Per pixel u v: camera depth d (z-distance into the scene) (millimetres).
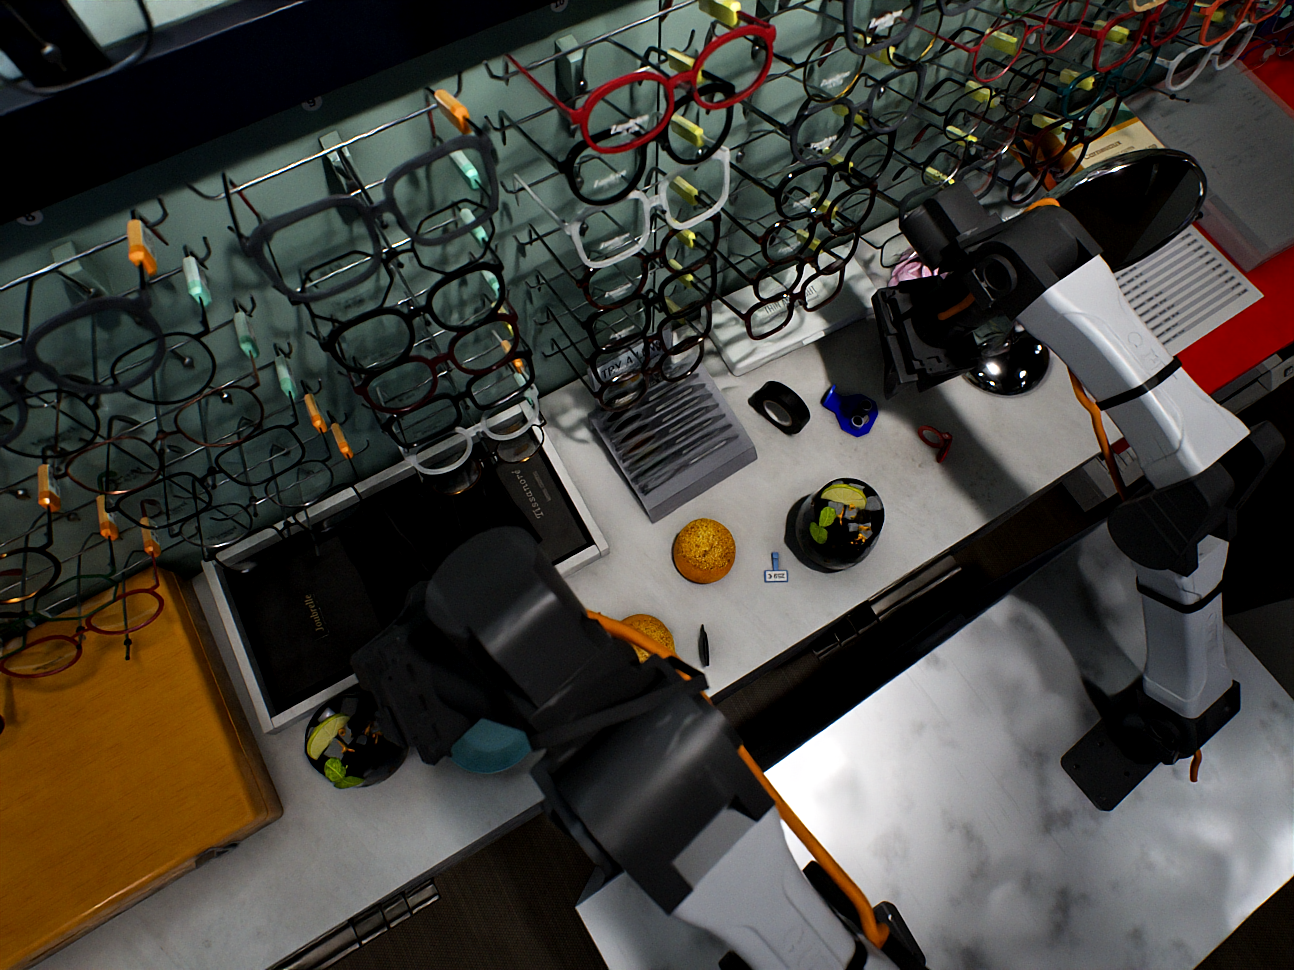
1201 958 816
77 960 779
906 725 896
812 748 885
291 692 856
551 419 1003
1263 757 889
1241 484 621
